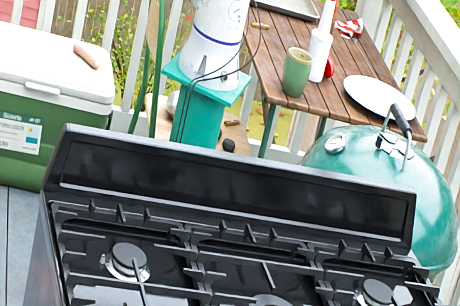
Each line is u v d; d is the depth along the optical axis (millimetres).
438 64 3817
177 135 3427
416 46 4022
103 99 4102
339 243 2467
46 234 2208
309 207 2478
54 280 2095
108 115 4175
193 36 3429
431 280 3093
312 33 3721
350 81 3797
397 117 3100
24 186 4212
